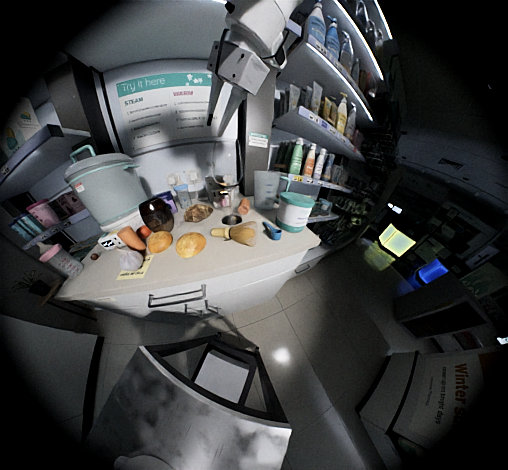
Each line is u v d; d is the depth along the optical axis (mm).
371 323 587
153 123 170
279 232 249
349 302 824
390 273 1066
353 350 451
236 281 288
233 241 237
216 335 549
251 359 401
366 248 1611
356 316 688
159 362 93
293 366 454
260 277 332
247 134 302
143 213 166
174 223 289
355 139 297
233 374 285
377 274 1082
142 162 252
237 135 348
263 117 261
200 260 187
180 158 331
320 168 408
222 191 336
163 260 174
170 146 273
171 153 296
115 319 422
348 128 257
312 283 1048
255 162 406
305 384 335
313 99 166
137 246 164
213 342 457
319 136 340
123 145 158
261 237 254
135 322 498
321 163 390
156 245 174
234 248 219
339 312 759
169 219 232
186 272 162
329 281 1058
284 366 461
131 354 290
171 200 312
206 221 301
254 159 394
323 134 304
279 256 229
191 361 428
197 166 393
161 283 144
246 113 237
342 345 512
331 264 1268
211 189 349
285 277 457
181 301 193
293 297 927
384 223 2654
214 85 74
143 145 207
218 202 360
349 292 919
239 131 336
